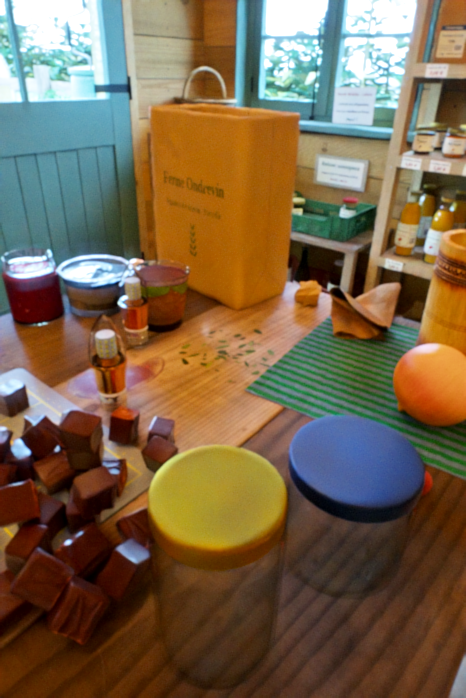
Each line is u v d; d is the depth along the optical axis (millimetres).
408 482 283
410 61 1642
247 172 581
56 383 513
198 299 706
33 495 319
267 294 703
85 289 622
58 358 555
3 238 2067
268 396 499
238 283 653
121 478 374
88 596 275
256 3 2371
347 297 595
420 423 467
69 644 283
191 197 656
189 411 476
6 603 283
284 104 2480
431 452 432
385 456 302
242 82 2542
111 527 354
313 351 581
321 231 2105
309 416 472
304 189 2498
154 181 703
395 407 488
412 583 322
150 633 289
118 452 418
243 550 208
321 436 317
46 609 274
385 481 284
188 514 222
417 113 2023
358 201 2338
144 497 380
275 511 225
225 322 644
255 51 2470
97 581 296
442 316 512
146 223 2653
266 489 237
